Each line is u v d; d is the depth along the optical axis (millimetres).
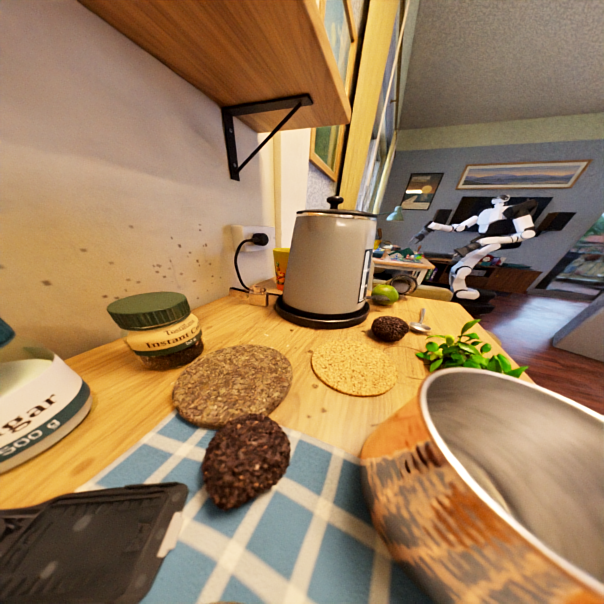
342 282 269
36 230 179
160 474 119
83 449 131
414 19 1407
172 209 282
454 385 109
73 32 166
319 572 89
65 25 162
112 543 91
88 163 196
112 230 228
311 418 160
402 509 81
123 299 179
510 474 113
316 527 102
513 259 2845
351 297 288
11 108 151
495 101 1991
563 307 2498
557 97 1873
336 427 154
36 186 172
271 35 183
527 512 103
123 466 121
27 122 159
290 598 82
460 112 2161
